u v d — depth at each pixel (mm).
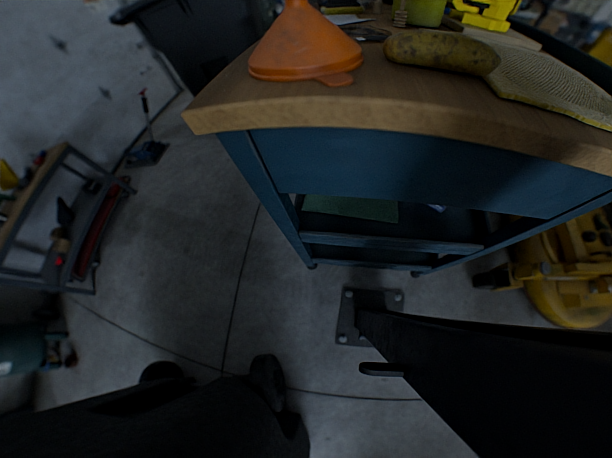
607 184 114
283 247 974
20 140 671
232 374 745
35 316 754
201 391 429
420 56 111
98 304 945
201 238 1050
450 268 829
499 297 729
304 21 102
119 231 1167
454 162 165
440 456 465
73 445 129
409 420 570
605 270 335
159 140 1573
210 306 887
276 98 121
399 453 505
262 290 898
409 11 187
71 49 748
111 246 1123
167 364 686
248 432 299
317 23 104
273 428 376
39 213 877
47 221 940
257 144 188
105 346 823
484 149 139
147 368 603
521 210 210
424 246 420
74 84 883
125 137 1512
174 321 868
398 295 800
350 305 818
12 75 505
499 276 610
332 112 126
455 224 447
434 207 464
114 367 766
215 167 1271
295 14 99
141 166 1431
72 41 726
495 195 196
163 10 593
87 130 1121
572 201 158
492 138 112
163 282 965
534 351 64
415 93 110
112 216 1245
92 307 940
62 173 1007
